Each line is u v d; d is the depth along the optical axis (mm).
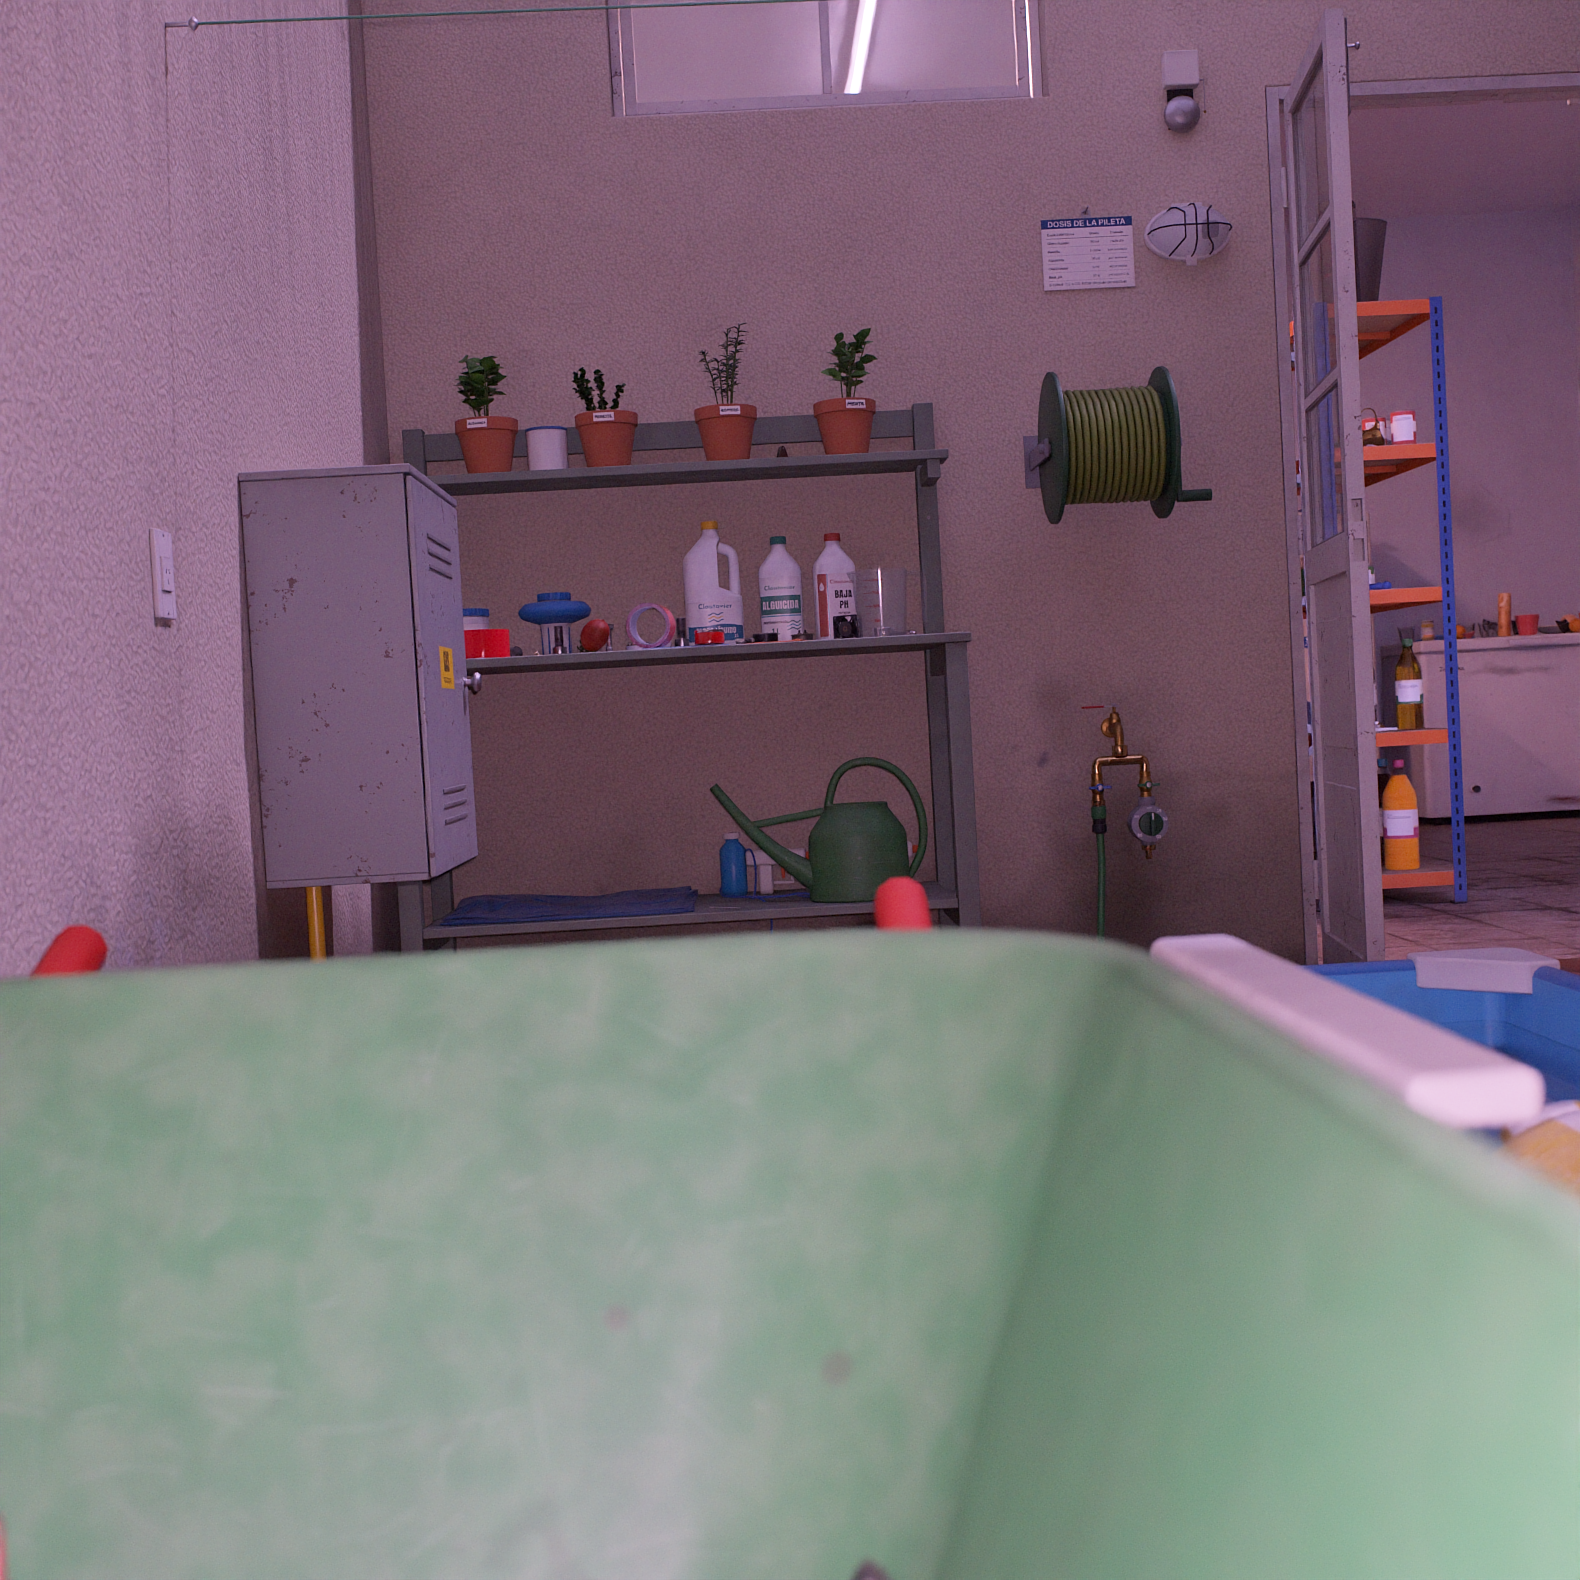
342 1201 713
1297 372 4334
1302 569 5987
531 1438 672
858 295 4327
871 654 4358
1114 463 4043
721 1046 741
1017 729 4374
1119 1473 455
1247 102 4335
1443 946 4745
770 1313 689
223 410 2897
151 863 2424
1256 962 949
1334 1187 388
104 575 2305
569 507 4327
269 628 2971
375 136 4283
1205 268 4346
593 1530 658
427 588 3066
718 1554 652
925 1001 730
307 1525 659
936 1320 652
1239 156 4339
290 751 2979
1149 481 4074
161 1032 745
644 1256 703
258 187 3201
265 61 3303
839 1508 642
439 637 3162
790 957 757
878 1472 639
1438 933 4998
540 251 4303
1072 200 4332
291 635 2973
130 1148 723
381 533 2971
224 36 3029
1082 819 4386
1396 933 5045
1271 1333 393
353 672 2977
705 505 4335
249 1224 709
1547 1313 289
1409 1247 344
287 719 2977
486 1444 671
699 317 4319
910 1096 711
